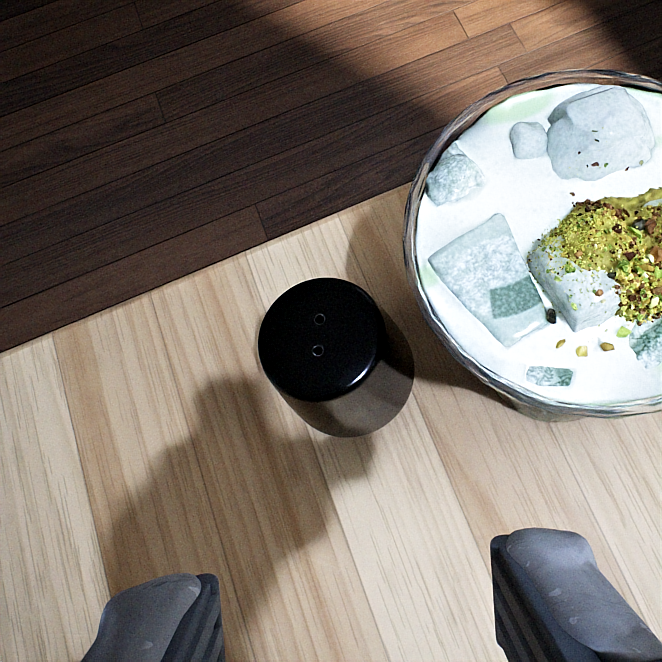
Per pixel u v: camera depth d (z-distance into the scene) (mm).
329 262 311
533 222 184
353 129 1351
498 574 94
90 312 1246
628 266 165
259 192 1313
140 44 1461
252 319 303
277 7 1474
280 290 307
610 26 1401
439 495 271
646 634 73
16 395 297
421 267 181
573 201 185
